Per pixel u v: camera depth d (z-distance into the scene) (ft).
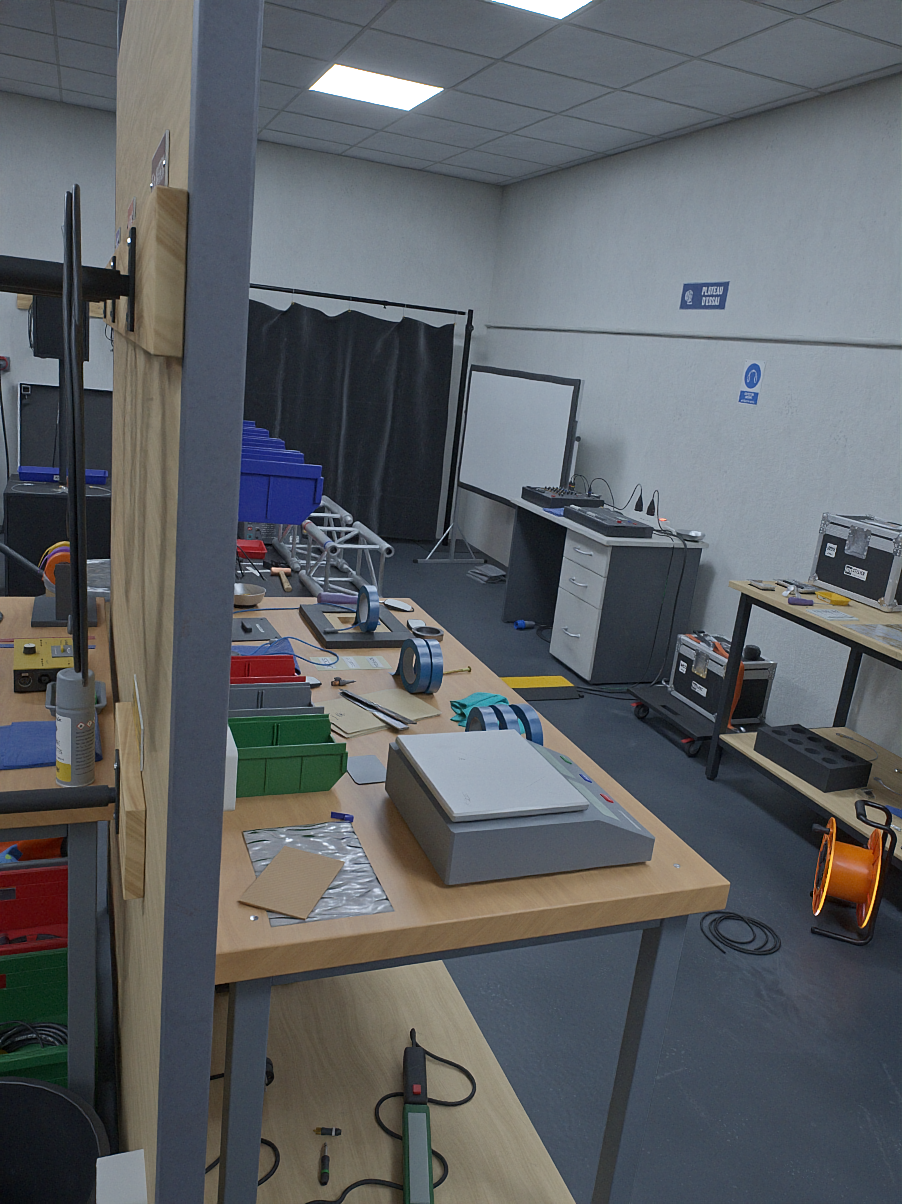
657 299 16.767
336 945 3.248
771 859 10.089
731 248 14.864
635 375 17.422
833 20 10.376
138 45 3.880
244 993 3.284
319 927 3.276
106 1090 6.120
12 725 4.798
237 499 2.190
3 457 20.639
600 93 14.176
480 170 21.220
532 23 11.541
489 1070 5.700
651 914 3.760
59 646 5.601
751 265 14.419
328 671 5.776
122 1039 4.920
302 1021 5.927
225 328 2.068
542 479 18.364
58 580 6.339
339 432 22.120
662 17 10.858
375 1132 5.159
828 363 12.927
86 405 20.807
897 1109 6.740
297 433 21.940
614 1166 4.291
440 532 24.993
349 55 13.716
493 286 23.435
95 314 20.417
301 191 21.282
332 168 21.380
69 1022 4.625
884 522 11.184
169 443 2.459
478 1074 5.658
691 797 11.355
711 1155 6.155
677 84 13.306
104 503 15.097
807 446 13.294
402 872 3.675
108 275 2.740
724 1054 7.091
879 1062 7.195
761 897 9.320
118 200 5.904
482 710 4.554
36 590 15.104
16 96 18.826
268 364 21.241
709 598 15.350
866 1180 6.099
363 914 3.377
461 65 13.573
